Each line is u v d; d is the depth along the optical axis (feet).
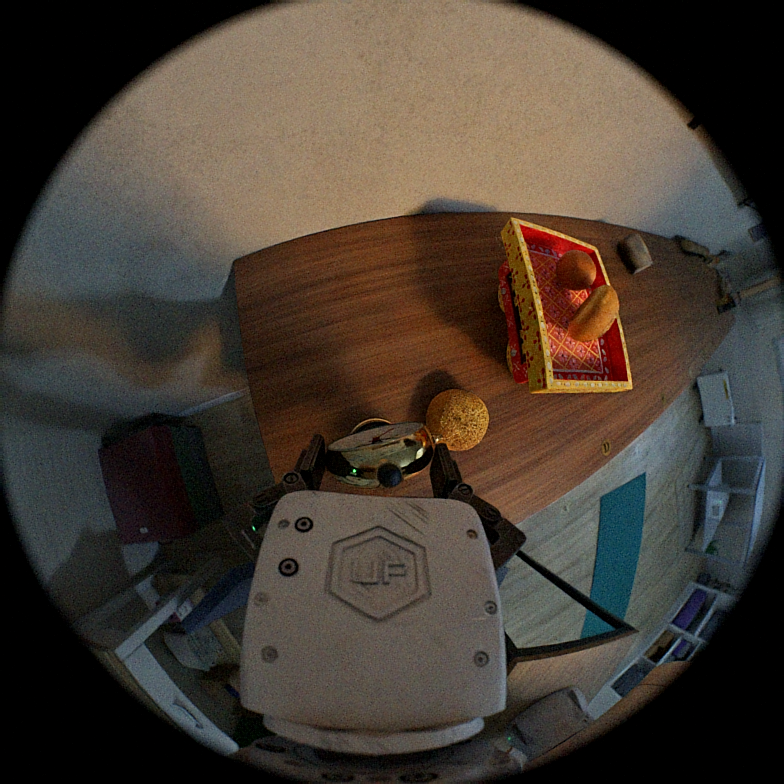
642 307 1.291
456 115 0.575
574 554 3.570
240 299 0.961
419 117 0.573
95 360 0.998
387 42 0.278
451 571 0.260
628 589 3.553
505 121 0.599
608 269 1.283
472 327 1.059
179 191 0.518
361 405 0.958
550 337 0.782
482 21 0.197
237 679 1.805
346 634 0.178
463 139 0.695
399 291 1.045
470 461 0.973
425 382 0.998
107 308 0.751
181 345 1.472
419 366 1.005
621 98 0.346
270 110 0.409
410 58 0.338
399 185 0.912
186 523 2.155
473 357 1.038
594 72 0.277
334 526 0.308
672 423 4.409
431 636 0.182
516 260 0.770
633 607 3.500
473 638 0.180
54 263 0.345
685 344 1.357
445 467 0.510
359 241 1.064
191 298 1.094
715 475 3.664
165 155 0.367
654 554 3.797
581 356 0.791
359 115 0.526
